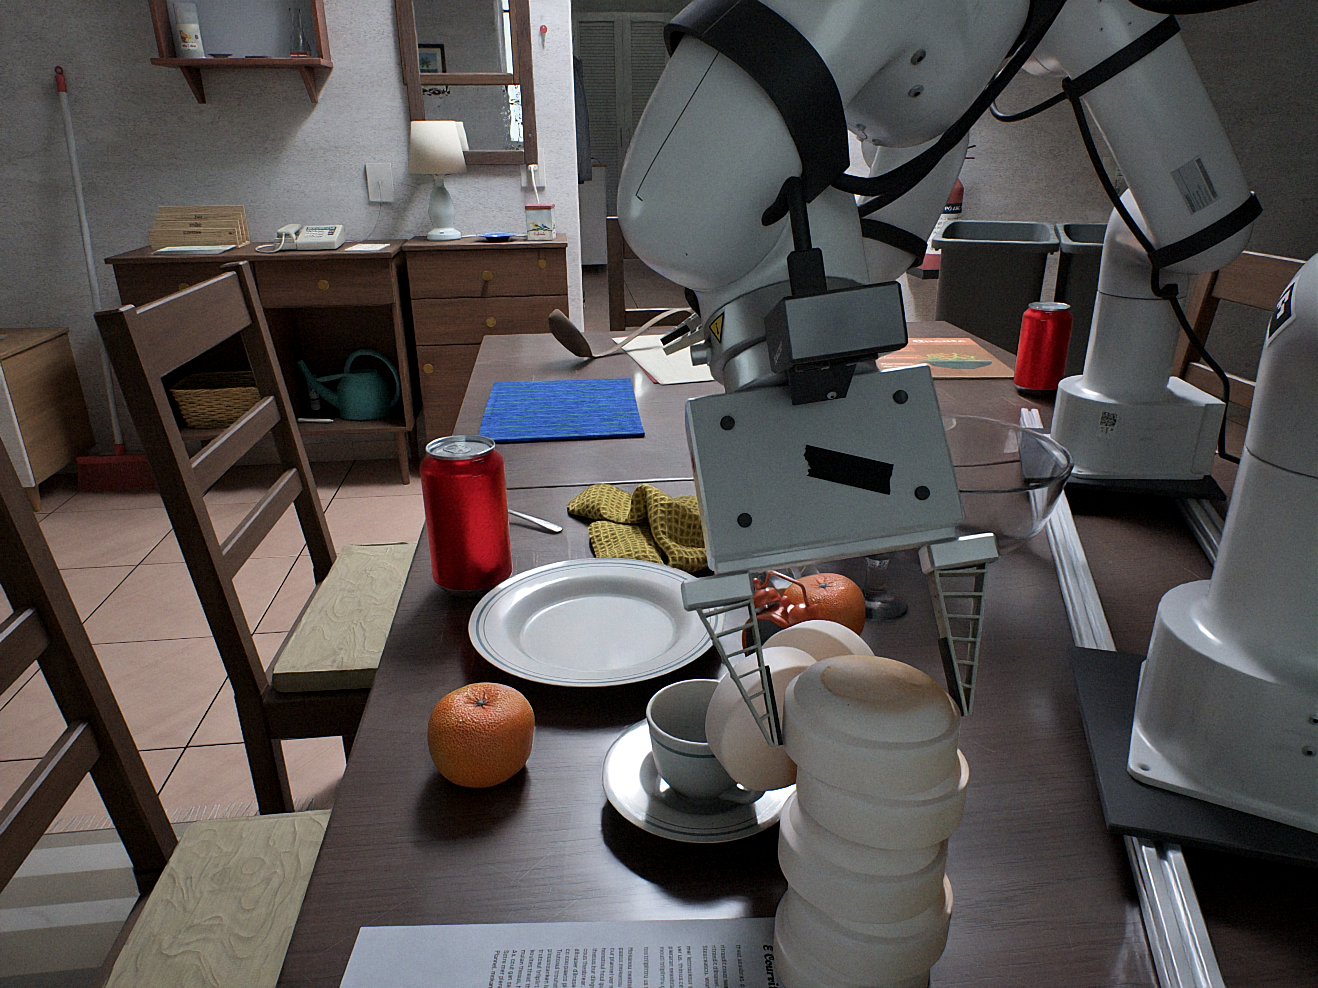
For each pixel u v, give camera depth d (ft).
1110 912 1.442
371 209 9.877
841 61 1.061
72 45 8.986
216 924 2.612
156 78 9.177
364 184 9.775
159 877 2.966
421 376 9.748
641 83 26.187
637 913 1.447
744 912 1.447
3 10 8.812
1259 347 11.935
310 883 1.512
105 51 9.038
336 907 1.463
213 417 9.688
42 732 5.968
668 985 1.324
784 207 1.106
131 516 9.326
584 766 1.782
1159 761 1.621
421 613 2.353
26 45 8.941
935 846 1.206
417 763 1.794
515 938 1.403
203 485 3.689
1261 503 1.468
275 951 2.530
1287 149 10.990
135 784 2.853
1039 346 4.103
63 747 2.588
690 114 1.129
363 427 9.746
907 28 1.073
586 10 26.583
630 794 1.631
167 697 6.329
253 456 10.708
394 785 1.734
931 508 1.222
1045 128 10.555
